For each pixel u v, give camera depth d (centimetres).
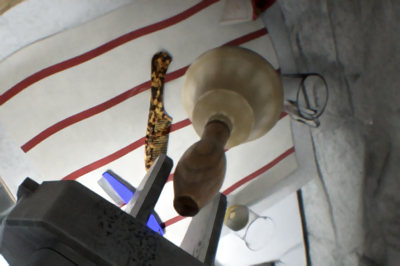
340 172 63.4
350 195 63.7
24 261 14.4
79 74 51.9
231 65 22.7
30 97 51.8
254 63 22.4
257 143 64.0
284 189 70.3
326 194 71.7
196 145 17.5
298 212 80.6
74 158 57.6
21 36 47.7
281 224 80.8
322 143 64.4
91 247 11.8
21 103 51.9
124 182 61.4
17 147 54.8
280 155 66.4
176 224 67.5
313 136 66.0
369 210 59.9
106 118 55.9
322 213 76.7
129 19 49.7
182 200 15.4
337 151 61.2
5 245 14.1
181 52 53.6
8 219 12.8
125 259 12.0
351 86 49.0
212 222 16.1
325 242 81.0
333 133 59.7
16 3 43.1
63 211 12.1
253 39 54.9
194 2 50.3
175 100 57.0
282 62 57.9
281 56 57.3
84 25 48.7
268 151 65.3
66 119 54.5
